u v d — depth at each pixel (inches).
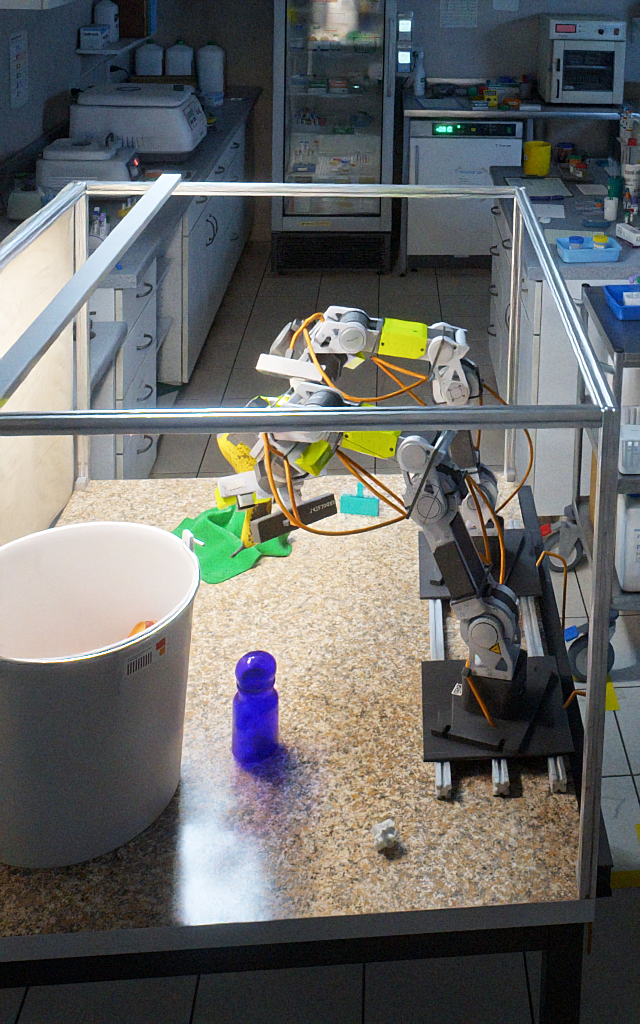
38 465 81.37
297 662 70.34
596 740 53.59
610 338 119.13
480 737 62.67
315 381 72.68
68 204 83.18
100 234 137.49
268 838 57.13
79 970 52.23
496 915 53.92
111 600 64.41
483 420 50.96
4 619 61.58
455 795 60.36
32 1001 81.50
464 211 241.97
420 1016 81.55
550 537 136.01
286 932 52.77
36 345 54.54
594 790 53.81
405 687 68.50
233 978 83.84
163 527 84.67
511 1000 83.02
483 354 201.93
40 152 155.30
